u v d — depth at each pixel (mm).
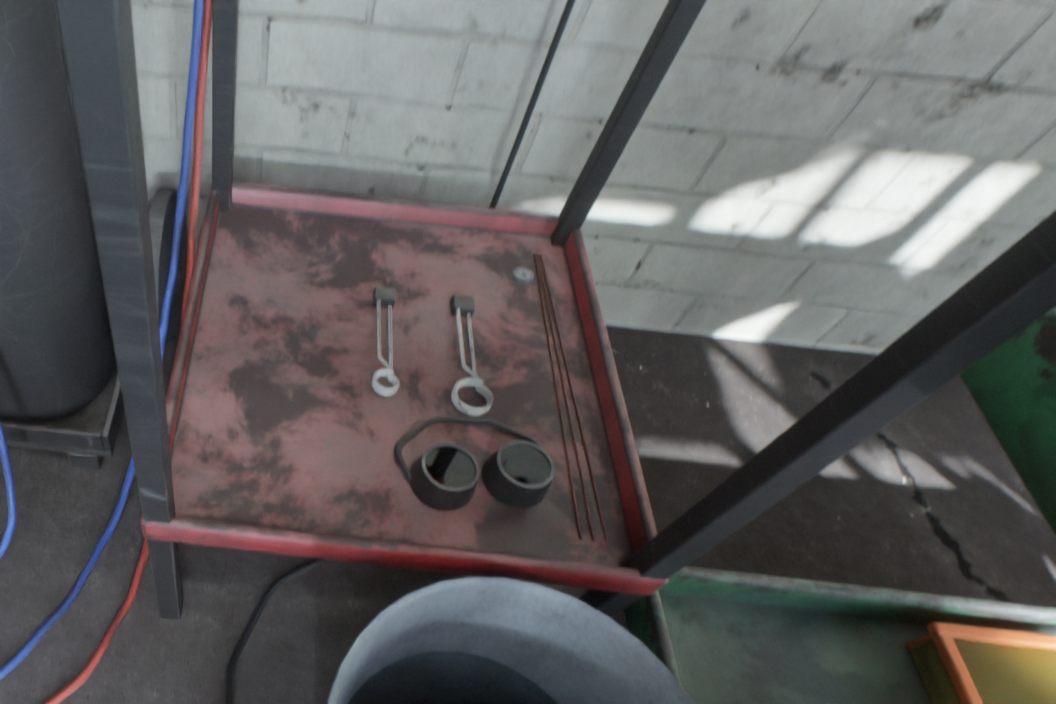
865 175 809
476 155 838
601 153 717
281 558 811
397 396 683
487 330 737
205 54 677
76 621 758
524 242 819
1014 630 650
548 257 806
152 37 761
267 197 819
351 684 534
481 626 562
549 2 693
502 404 683
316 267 779
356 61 760
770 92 743
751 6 678
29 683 720
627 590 576
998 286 306
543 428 669
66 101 590
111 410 821
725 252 916
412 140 830
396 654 580
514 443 620
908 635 649
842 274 926
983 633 607
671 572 547
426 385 692
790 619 652
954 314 324
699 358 1016
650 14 693
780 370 1010
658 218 884
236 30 658
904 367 347
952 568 844
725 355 1022
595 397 693
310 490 619
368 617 776
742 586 632
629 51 723
